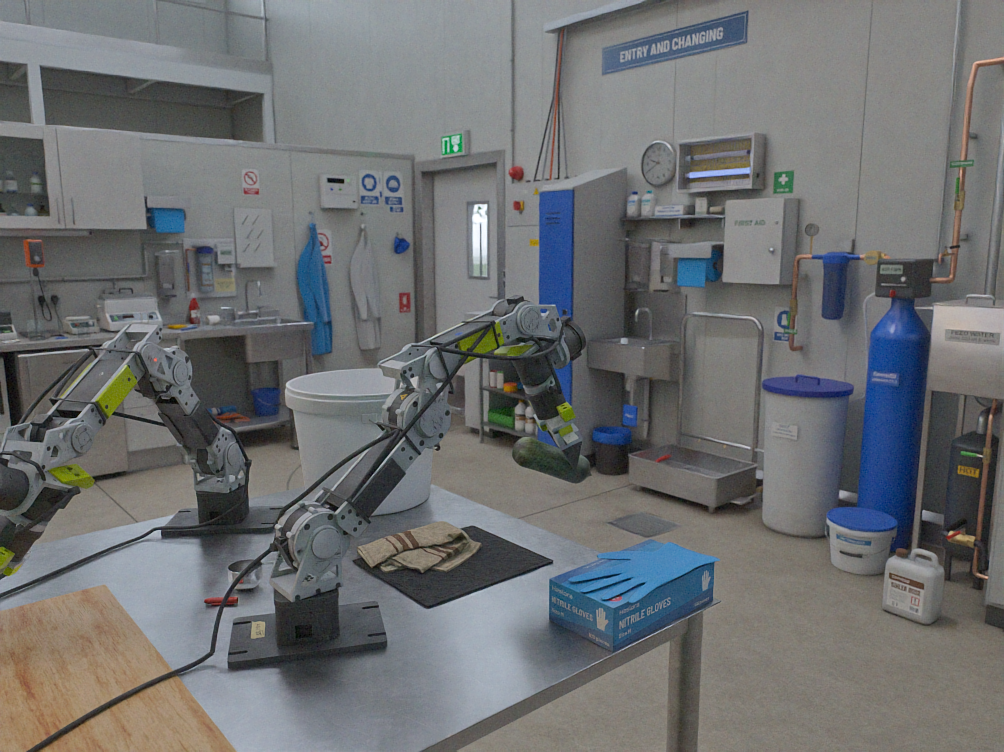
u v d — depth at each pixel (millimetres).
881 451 3690
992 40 3454
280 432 6208
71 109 8749
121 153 5134
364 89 7448
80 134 4969
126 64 7926
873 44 3842
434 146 6698
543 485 4824
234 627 1111
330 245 6530
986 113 3504
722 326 4691
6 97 8347
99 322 5292
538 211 5470
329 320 6524
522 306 1239
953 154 3625
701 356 4832
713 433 4829
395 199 6874
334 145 8006
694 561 1187
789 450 3892
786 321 4364
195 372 5948
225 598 1074
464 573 1306
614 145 5173
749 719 2451
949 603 3230
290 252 6314
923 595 3026
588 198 4843
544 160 5573
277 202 6191
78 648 1074
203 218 5839
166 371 1315
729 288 4624
